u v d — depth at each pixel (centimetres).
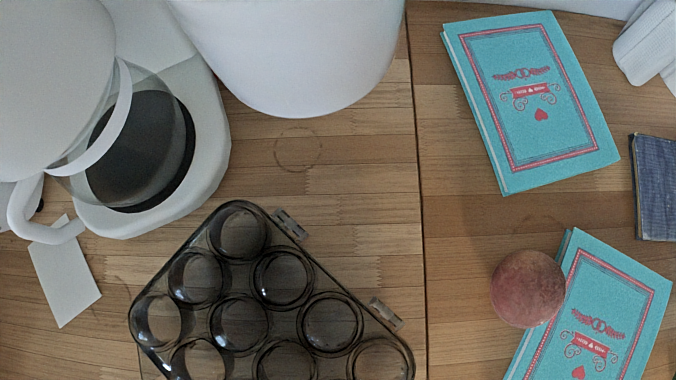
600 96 39.9
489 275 35.5
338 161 37.9
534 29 39.4
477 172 37.8
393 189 37.3
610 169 37.9
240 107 39.3
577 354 31.8
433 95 39.6
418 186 37.4
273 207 36.9
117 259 35.7
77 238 36.2
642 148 36.8
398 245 36.1
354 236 36.3
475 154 38.2
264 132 38.6
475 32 39.1
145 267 35.6
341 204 37.0
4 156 15.1
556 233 36.4
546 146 36.2
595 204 37.0
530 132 36.5
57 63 15.0
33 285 34.9
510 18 39.7
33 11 12.5
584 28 42.1
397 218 36.7
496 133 36.5
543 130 36.6
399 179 37.5
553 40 39.1
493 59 38.3
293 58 21.6
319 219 36.7
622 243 36.0
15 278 35.0
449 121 39.0
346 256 35.9
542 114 37.0
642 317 32.4
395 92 39.6
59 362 33.1
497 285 31.0
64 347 33.5
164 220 33.5
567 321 32.6
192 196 33.1
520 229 36.5
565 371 31.5
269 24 18.2
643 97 40.0
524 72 38.0
